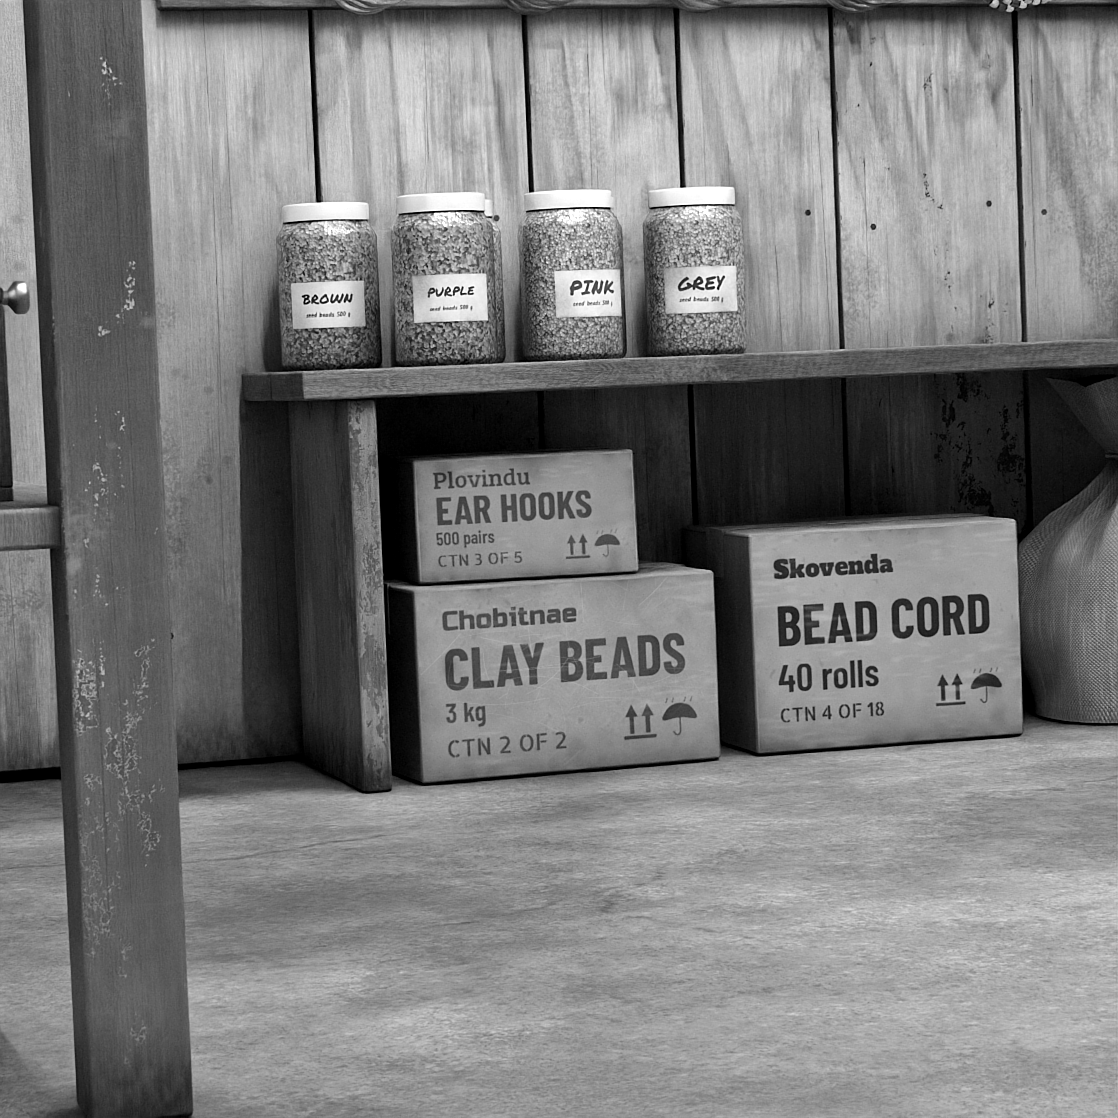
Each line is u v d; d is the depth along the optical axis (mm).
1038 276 3050
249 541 2824
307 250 2717
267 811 2530
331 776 2732
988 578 2799
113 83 1462
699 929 1935
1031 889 2029
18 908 2112
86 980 1477
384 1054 1618
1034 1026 1623
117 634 1474
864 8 2906
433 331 2643
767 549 2741
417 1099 1516
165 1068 1490
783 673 2750
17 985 1843
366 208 2748
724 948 1870
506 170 2882
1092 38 3056
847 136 2985
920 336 3016
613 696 2695
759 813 2412
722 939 1899
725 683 2820
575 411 2914
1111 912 1937
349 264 2721
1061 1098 1467
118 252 1466
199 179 2796
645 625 2703
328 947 1924
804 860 2181
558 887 2110
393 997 1764
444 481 2665
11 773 2783
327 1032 1678
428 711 2640
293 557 2837
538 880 2141
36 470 2765
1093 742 2756
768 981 1767
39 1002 1790
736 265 2726
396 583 2705
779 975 1782
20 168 2749
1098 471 3078
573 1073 1558
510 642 2662
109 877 1478
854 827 2322
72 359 1462
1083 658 2871
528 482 2684
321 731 2752
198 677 2815
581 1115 1471
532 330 2694
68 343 1461
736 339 2726
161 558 1479
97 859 1476
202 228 2799
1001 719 2808
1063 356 2777
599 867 2186
